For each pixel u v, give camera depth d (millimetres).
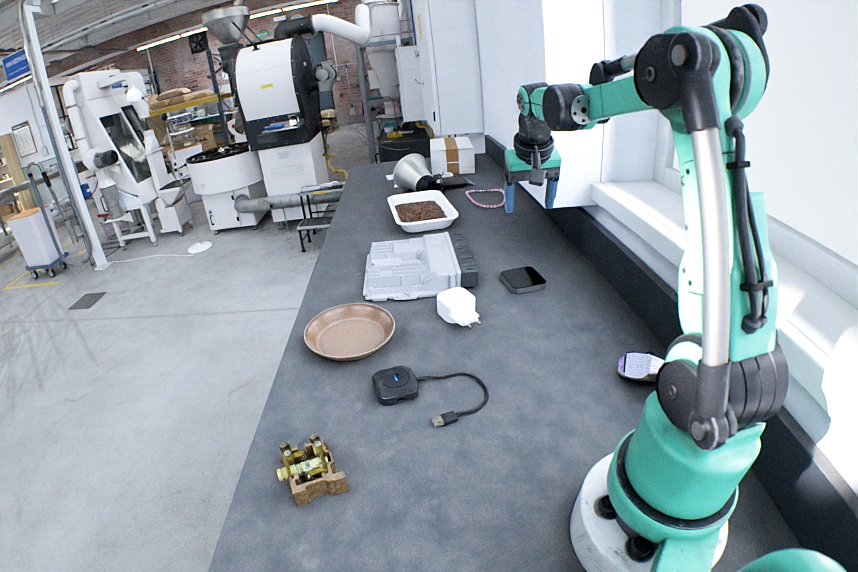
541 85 459
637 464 252
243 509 411
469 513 369
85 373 2211
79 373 2217
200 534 1252
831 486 203
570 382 500
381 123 5235
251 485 440
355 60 9744
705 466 198
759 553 236
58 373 2239
